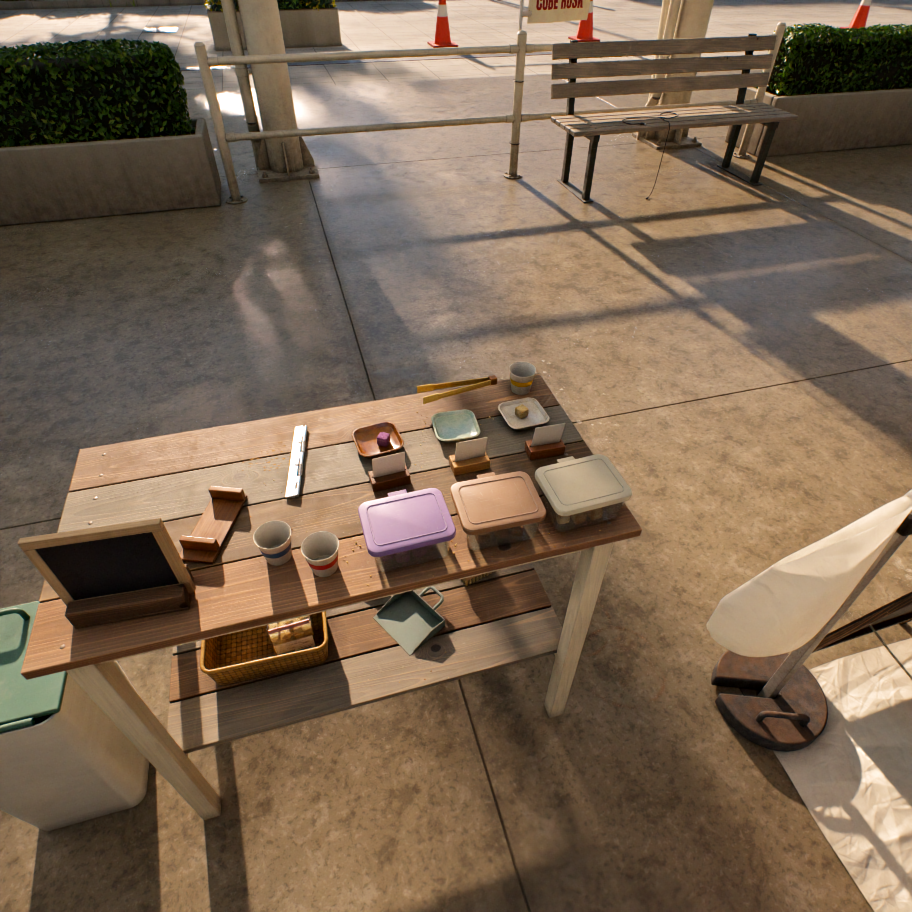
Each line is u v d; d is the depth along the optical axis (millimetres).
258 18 3648
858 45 4438
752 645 1144
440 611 1361
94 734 1100
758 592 1079
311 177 4248
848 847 1245
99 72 3308
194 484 1012
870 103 4664
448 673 1251
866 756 1382
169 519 955
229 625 816
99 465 1044
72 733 1033
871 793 1324
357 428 1099
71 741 1039
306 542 866
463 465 1023
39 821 1208
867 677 1526
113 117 3437
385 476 1002
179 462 1051
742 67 4076
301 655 1208
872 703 1476
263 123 4078
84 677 839
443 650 1290
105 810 1259
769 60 4103
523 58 3818
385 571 884
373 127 3848
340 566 890
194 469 1040
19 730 963
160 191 3697
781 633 1113
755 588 1077
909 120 4865
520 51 3789
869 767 1364
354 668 1258
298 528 943
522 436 1112
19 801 1127
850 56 4473
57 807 1188
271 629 1217
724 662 1498
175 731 1158
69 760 1073
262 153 4241
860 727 1432
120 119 3470
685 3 4337
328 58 3535
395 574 880
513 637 1314
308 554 874
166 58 3353
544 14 3749
